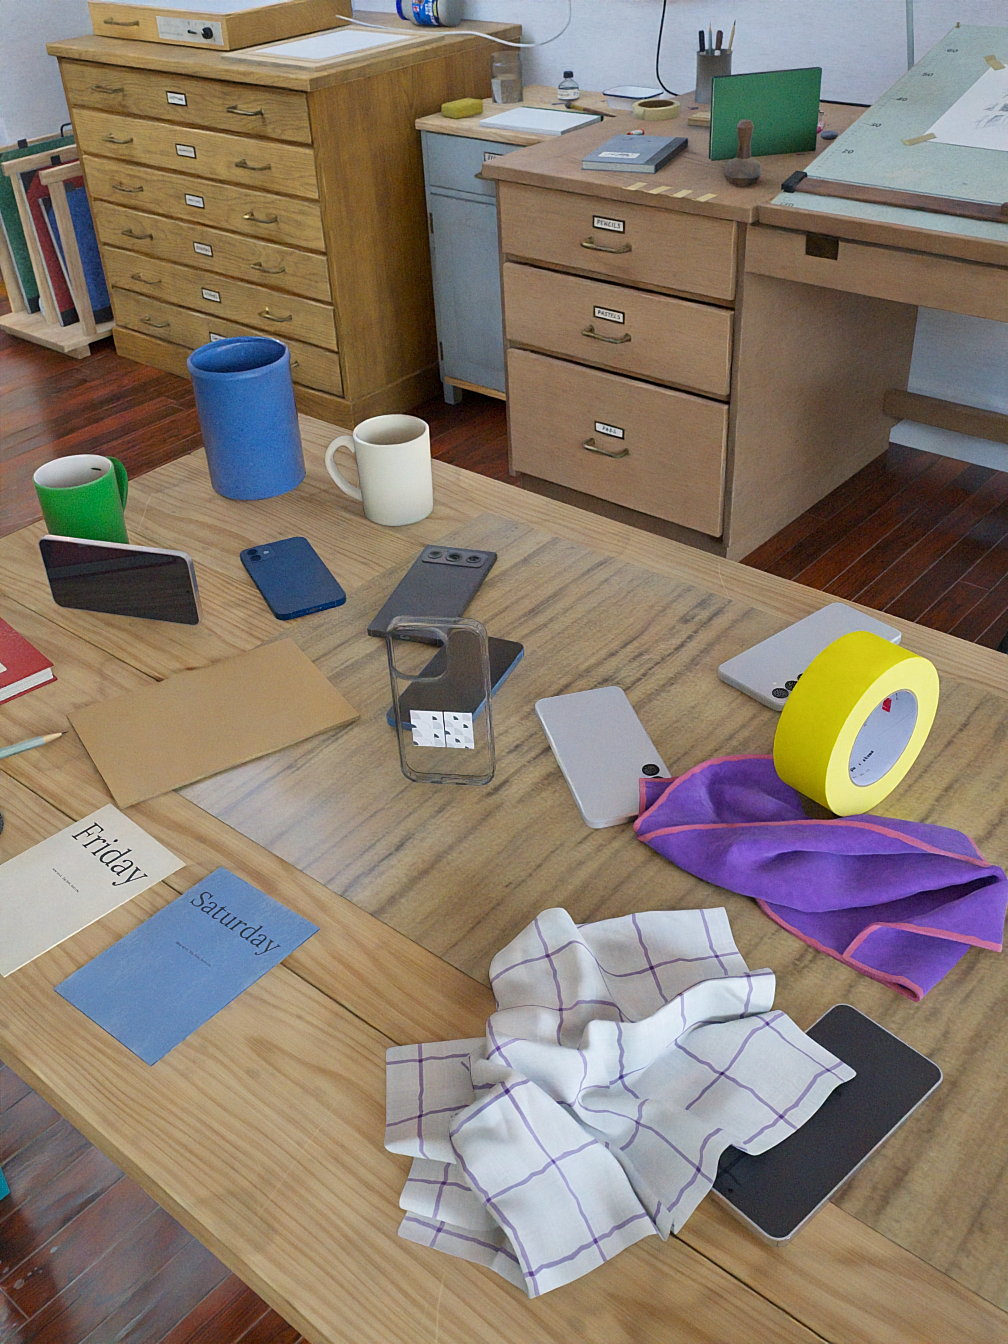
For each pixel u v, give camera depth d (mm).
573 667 1171
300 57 3049
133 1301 1497
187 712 1137
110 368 3879
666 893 935
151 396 3689
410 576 1298
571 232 2569
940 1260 700
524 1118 737
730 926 906
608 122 2849
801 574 2730
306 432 1619
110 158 3558
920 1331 671
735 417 2532
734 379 2493
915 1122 771
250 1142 783
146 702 1152
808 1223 718
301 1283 709
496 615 1249
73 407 3651
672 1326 680
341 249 3163
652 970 871
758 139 2535
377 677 1174
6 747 1106
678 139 2621
